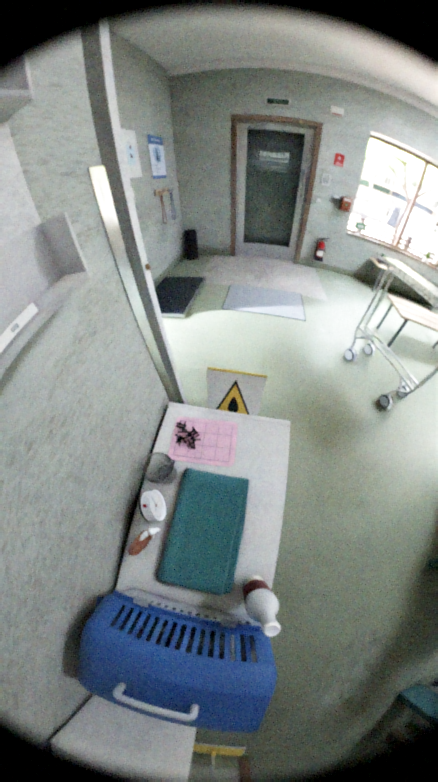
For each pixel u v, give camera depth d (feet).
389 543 2.746
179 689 0.439
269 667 0.585
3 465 0.602
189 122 3.747
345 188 5.182
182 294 6.926
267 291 7.295
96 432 1.347
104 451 1.464
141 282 1.798
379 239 6.887
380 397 4.470
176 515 1.857
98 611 0.864
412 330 6.442
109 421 1.502
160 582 1.533
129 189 1.053
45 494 0.857
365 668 1.212
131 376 1.750
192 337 5.851
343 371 5.125
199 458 2.279
